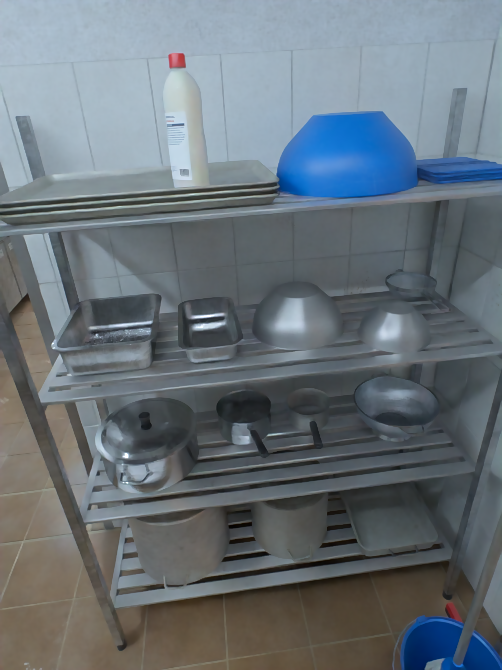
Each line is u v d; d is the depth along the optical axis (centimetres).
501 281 132.1
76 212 87.8
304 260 148.9
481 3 119.5
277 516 148.9
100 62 115.6
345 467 138.7
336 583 171.8
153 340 118.0
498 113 125.9
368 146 93.8
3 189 127.4
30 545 194.8
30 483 227.6
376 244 149.1
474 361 150.5
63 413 279.2
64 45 113.3
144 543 145.6
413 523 168.7
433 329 125.9
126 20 112.3
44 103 118.6
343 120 96.2
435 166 109.1
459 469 135.3
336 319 122.9
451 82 127.7
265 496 130.3
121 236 138.0
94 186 110.8
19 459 244.0
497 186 96.5
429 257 149.3
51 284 142.7
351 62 122.3
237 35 116.6
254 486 156.7
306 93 124.8
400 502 177.7
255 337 127.2
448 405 171.1
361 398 157.1
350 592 168.4
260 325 124.3
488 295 139.1
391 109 129.3
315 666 147.4
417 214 145.7
